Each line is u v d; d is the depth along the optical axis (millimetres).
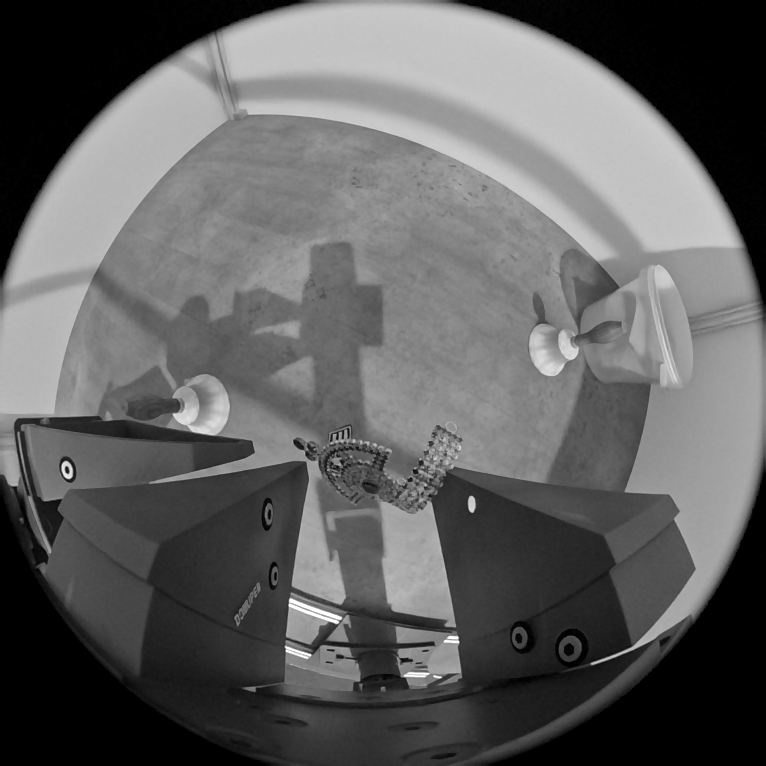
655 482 293
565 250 381
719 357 167
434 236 348
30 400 146
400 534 320
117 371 283
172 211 305
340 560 310
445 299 344
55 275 150
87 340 272
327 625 298
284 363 317
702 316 213
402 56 147
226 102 251
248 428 308
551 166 265
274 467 82
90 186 118
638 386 389
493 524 51
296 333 321
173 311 302
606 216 276
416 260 343
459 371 340
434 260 346
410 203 349
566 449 354
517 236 367
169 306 301
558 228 384
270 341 317
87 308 272
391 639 282
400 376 331
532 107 166
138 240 294
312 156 338
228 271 314
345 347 326
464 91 196
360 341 329
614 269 371
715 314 165
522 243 367
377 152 351
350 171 342
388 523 320
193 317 306
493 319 350
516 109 188
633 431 381
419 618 314
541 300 363
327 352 324
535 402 351
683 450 242
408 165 355
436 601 319
